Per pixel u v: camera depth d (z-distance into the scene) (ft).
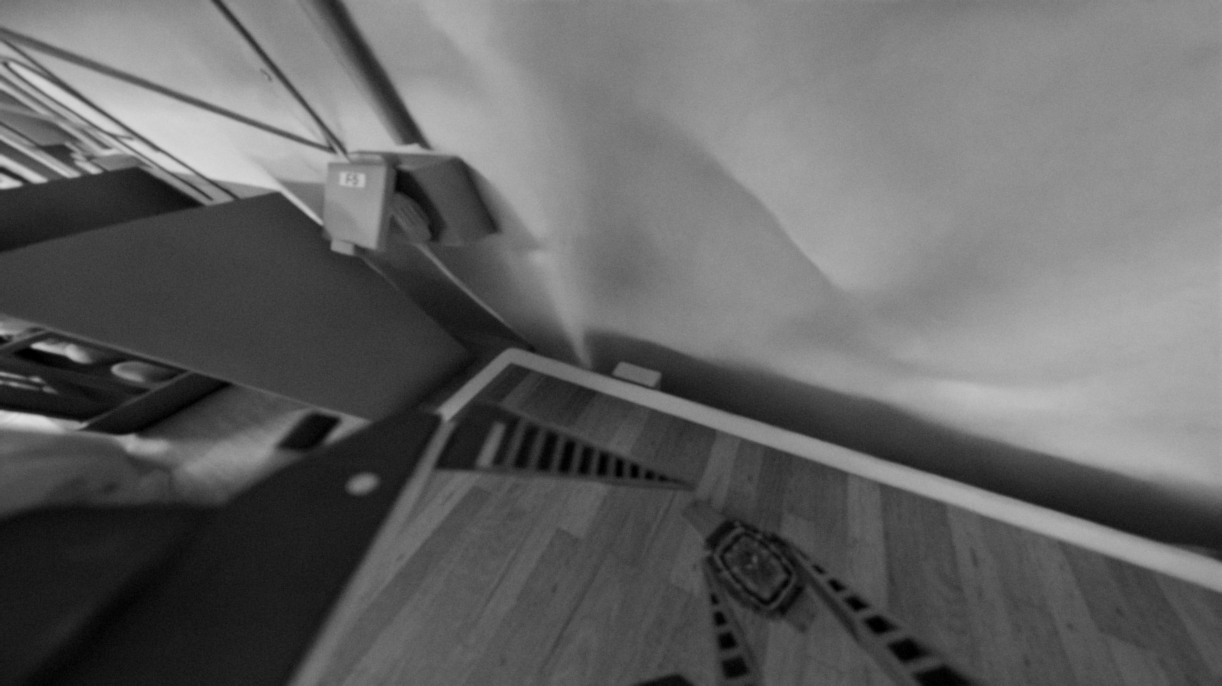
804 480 0.748
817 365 0.946
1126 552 0.620
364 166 0.655
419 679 0.528
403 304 1.064
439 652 0.552
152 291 0.607
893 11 0.331
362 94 0.632
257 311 0.760
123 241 0.560
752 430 0.861
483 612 0.591
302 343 0.871
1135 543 0.632
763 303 0.797
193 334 0.676
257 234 0.695
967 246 0.503
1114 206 0.398
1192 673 0.496
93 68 0.555
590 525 0.695
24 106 1.512
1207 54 0.287
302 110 0.791
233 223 0.658
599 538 0.675
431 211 0.774
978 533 0.651
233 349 0.743
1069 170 0.385
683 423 0.882
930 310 0.632
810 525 0.676
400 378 1.196
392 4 0.509
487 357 1.542
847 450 0.813
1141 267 0.443
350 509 0.246
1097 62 0.312
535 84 0.535
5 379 1.237
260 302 0.760
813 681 0.507
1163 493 0.862
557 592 0.608
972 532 0.653
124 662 0.165
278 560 0.212
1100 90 0.326
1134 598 0.565
